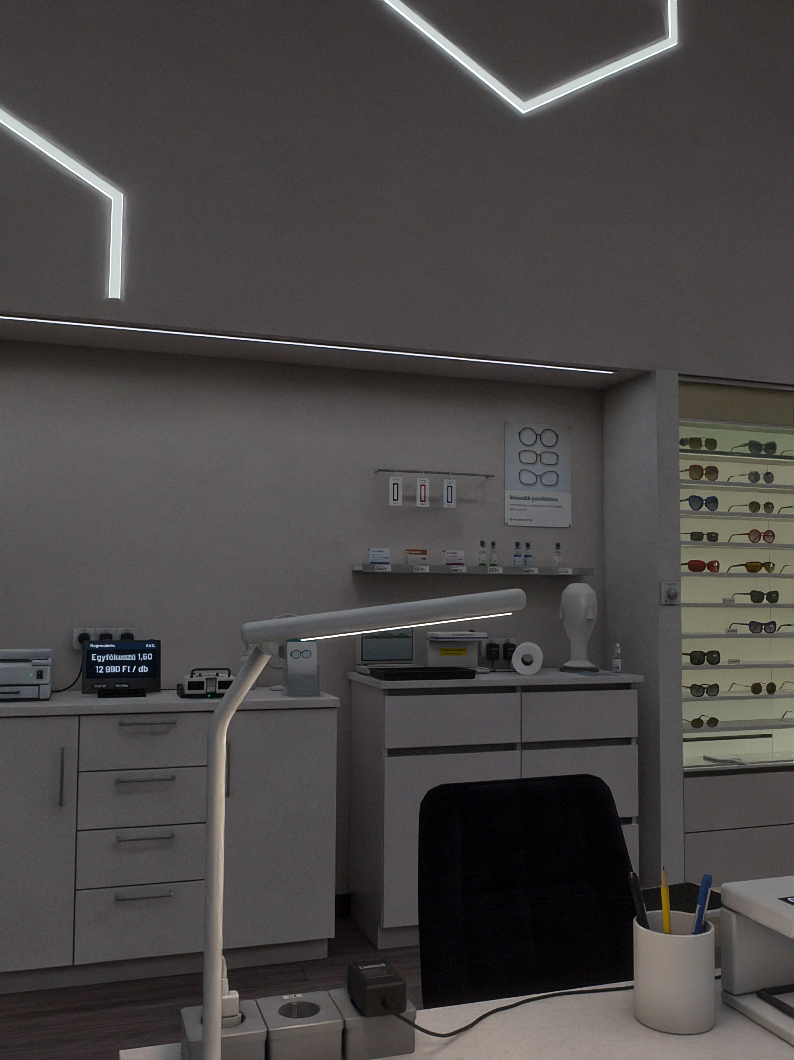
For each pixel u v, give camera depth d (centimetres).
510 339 349.9
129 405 341.6
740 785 366.1
